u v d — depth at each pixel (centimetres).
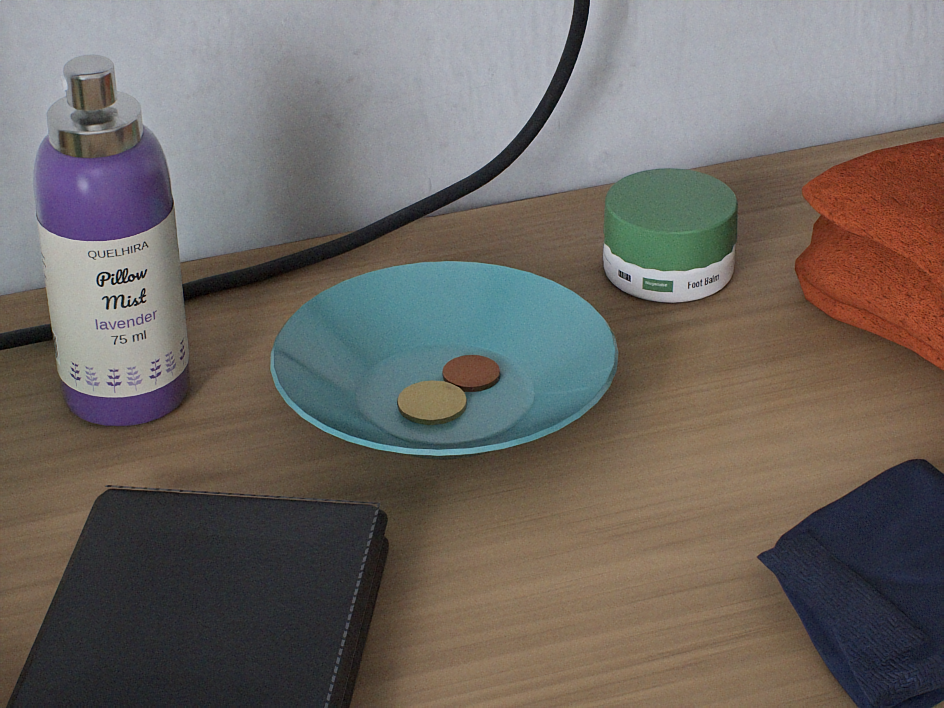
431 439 75.5
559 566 70.7
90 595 67.0
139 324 74.9
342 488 74.2
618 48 89.7
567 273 85.0
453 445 74.7
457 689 66.1
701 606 69.0
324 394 76.3
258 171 87.3
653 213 82.5
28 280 86.5
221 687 63.6
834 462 75.0
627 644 67.6
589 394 74.8
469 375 78.2
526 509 73.1
